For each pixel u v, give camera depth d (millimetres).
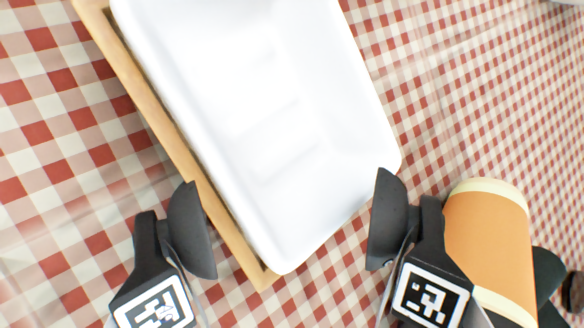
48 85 133
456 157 277
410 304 105
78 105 138
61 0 136
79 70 139
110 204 144
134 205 149
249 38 154
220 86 147
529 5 348
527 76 344
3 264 125
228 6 139
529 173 343
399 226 118
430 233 109
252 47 153
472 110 291
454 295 96
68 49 137
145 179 151
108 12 114
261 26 158
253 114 152
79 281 138
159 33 123
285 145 161
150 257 105
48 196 133
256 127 155
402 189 125
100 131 142
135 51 107
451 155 274
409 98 247
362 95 158
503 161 316
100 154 142
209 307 166
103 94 143
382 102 232
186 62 139
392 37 239
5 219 126
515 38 332
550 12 373
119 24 105
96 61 142
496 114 311
